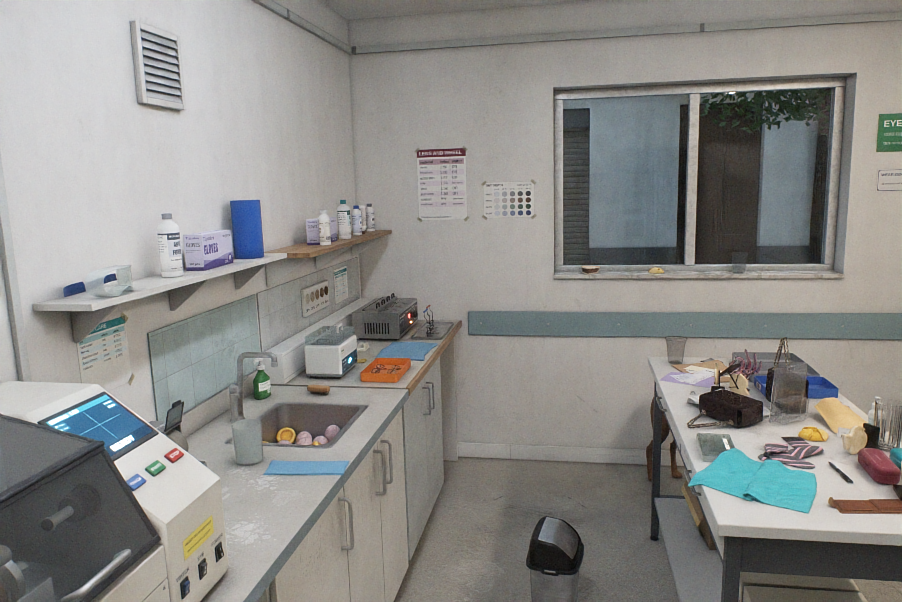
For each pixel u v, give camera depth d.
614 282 3.984
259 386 2.681
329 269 3.695
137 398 2.072
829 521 1.624
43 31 1.692
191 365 2.354
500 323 4.133
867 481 1.827
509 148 3.958
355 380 2.928
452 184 4.052
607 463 4.165
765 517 1.654
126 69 2.013
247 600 1.399
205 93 2.451
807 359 3.864
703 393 2.614
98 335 1.897
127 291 1.818
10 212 1.596
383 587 2.528
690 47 3.690
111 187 1.951
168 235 2.057
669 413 2.456
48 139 1.712
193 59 2.372
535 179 3.962
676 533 2.889
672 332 3.958
